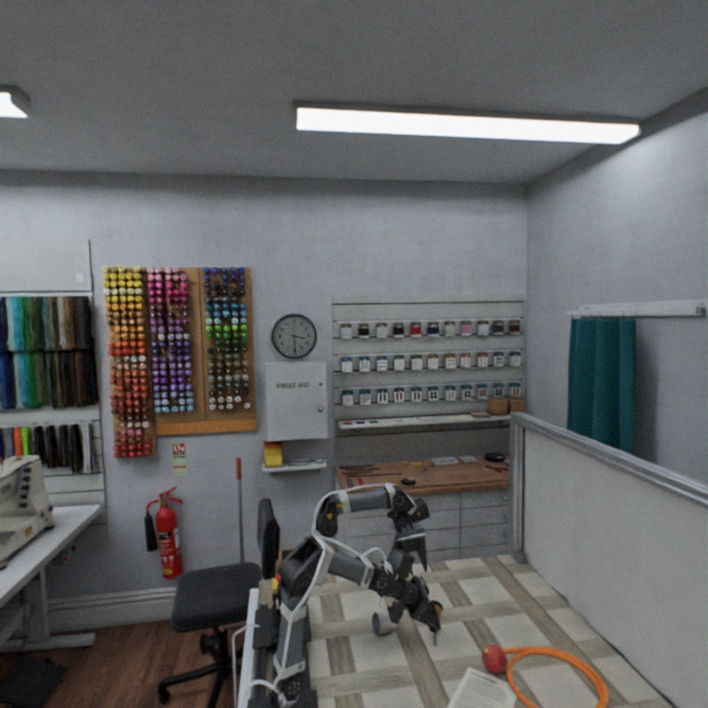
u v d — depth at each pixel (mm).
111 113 1879
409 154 2421
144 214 2662
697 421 1831
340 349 2882
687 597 1187
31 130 2029
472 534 2591
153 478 2781
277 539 2312
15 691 2160
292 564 1154
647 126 2031
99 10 1256
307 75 1613
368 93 1751
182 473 2803
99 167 2532
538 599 1704
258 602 1718
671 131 1909
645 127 2042
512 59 1536
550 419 2836
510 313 3041
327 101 1810
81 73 1572
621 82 1704
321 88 1706
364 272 2887
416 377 2973
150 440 2725
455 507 2563
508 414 3014
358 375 2912
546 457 1796
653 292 2026
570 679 1329
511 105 1875
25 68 1535
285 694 1118
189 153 2346
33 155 2332
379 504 1535
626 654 1406
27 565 2028
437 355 2951
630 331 2011
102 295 2659
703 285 1787
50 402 2609
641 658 1339
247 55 1484
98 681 2364
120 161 2444
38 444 2603
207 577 2378
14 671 2254
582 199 2477
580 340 2321
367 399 2883
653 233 2016
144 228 2667
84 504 2713
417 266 2938
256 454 2867
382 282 2910
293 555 1184
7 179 2539
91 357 2629
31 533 2231
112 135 2101
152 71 1568
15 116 1889
